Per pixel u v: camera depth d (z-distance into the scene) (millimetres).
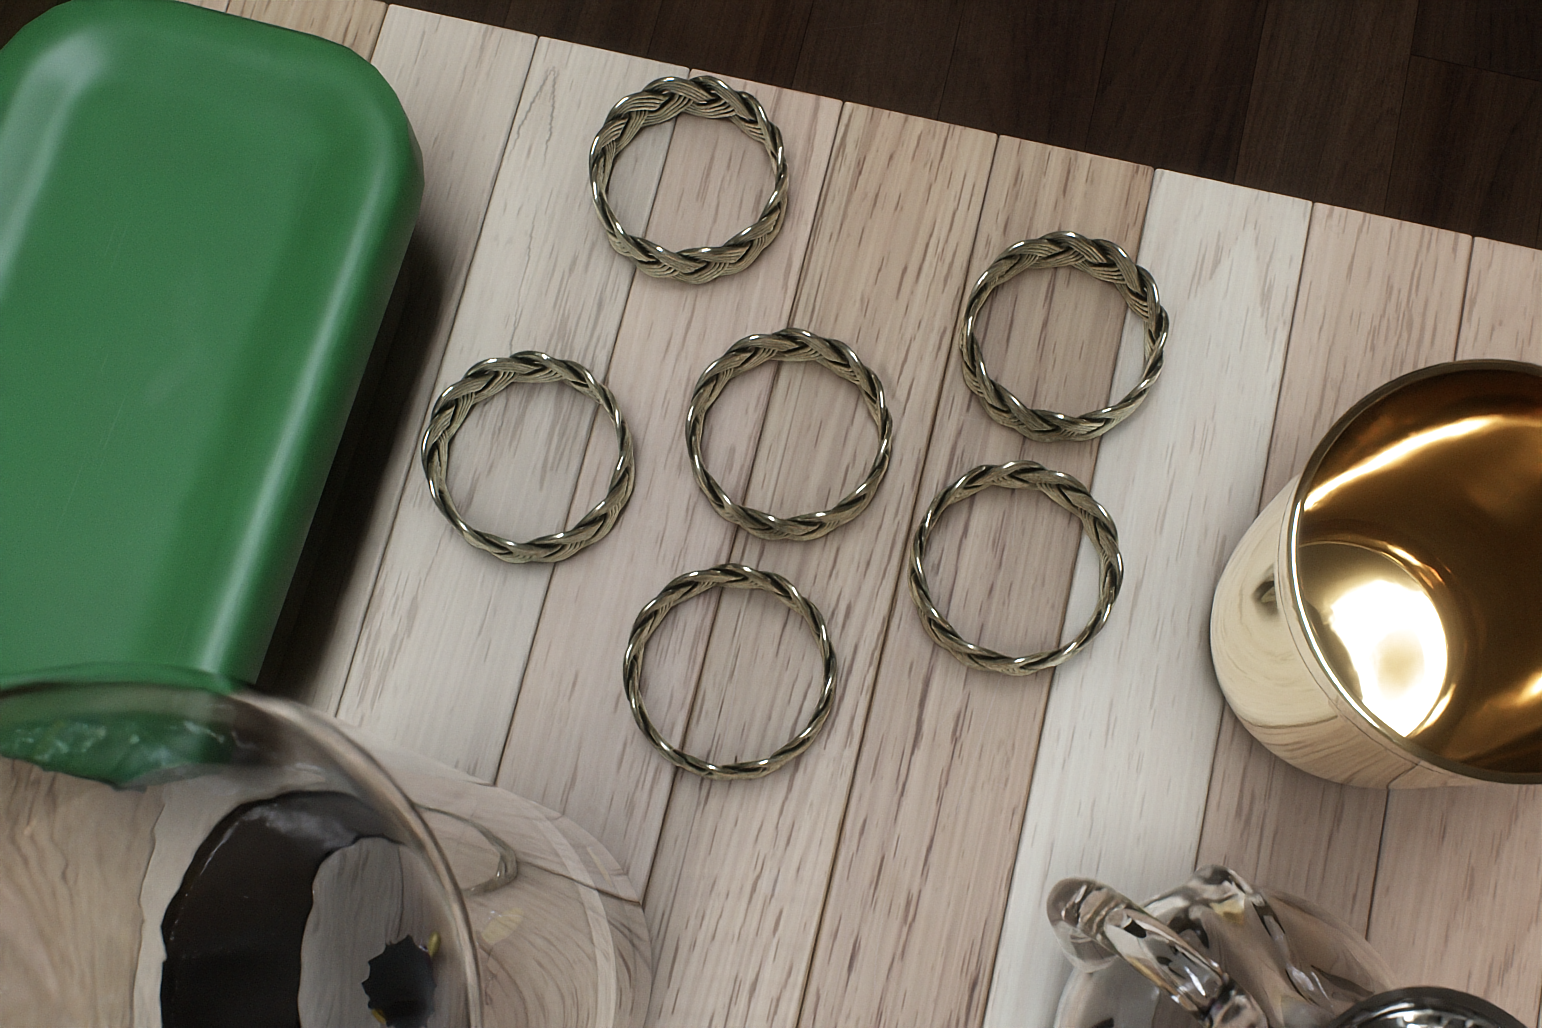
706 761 395
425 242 425
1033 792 393
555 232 425
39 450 346
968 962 384
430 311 421
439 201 427
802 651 401
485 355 418
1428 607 397
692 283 421
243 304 353
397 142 358
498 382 408
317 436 346
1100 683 399
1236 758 394
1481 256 423
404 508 409
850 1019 381
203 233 357
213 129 363
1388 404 317
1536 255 423
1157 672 399
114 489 344
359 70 361
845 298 421
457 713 397
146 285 354
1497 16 1450
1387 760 314
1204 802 392
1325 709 313
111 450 346
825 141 431
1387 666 394
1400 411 327
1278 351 418
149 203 359
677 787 393
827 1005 382
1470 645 390
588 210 427
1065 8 1453
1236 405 414
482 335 419
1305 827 391
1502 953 384
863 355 418
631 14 1452
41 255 356
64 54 363
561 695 398
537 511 409
